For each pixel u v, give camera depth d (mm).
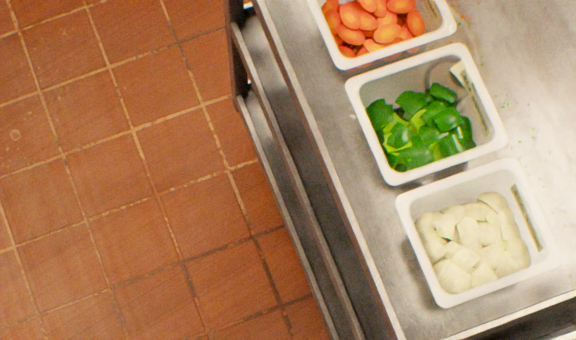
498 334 2055
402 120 1740
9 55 2718
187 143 2674
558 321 2060
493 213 1691
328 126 1769
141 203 2645
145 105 2693
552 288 1720
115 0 2745
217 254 2622
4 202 2646
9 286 2608
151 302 2601
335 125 1769
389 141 1717
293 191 2441
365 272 1741
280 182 2445
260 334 2587
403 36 1762
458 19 1805
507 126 1770
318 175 2112
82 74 2708
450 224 1672
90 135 2678
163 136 2678
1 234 2632
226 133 2680
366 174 1754
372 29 1756
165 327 2590
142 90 2700
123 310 2597
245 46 2137
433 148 1716
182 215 2640
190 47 2722
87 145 2675
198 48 2721
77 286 2608
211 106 2693
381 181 1752
